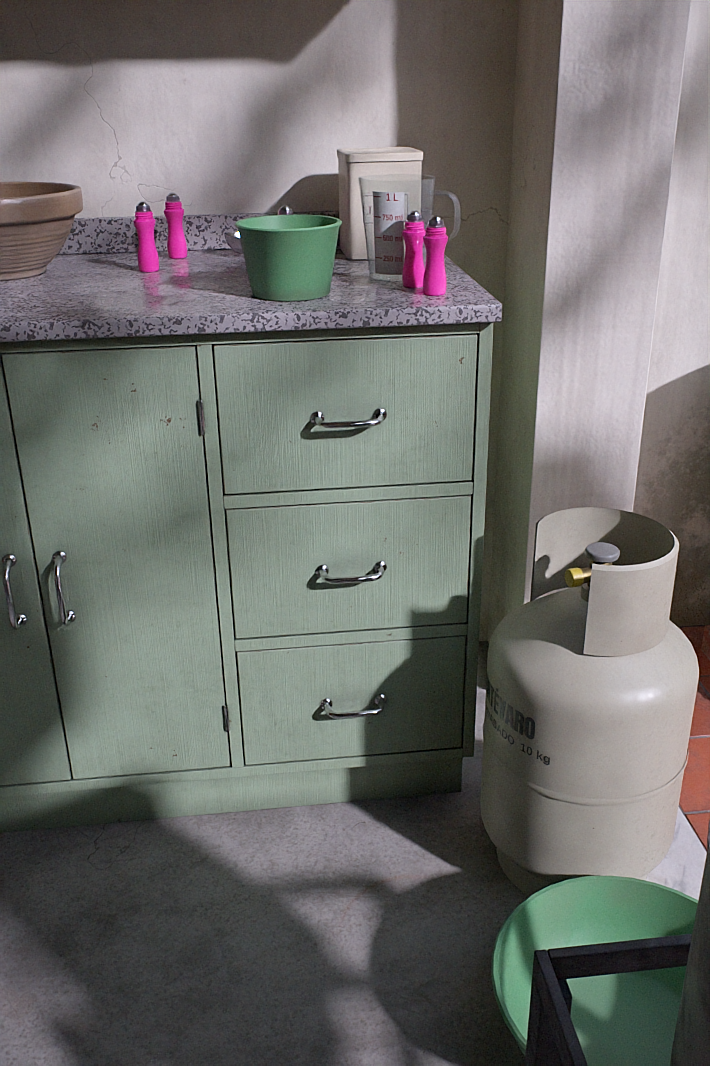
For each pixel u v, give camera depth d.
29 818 1.670
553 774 1.380
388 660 1.587
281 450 1.416
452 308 1.333
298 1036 1.317
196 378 1.358
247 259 1.368
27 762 1.588
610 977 1.392
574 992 1.370
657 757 1.366
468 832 1.664
